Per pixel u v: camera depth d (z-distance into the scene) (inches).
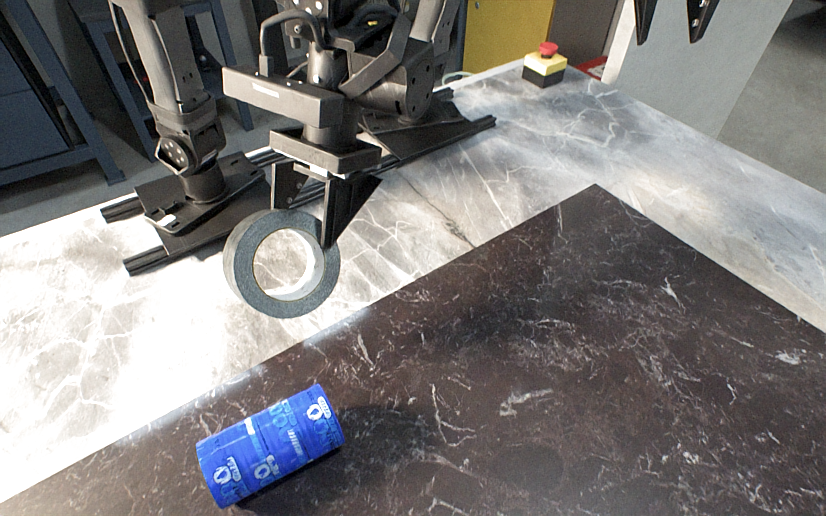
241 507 19.71
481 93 43.03
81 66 90.88
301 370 23.99
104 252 29.21
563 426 22.31
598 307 27.02
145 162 85.56
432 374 24.00
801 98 105.38
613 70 55.39
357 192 21.54
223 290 27.43
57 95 88.80
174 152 26.87
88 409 22.52
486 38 93.41
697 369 24.47
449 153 36.78
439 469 20.90
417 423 22.28
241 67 18.29
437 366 24.31
